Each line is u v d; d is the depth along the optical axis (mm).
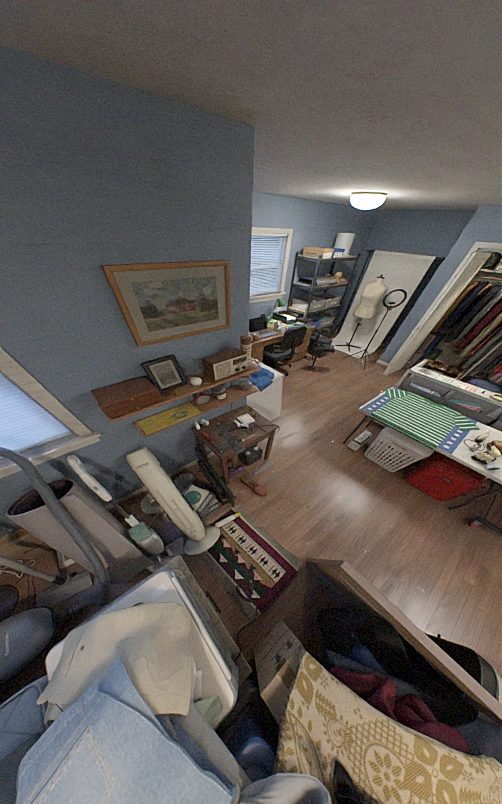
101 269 766
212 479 1778
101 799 480
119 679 636
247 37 389
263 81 507
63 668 719
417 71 448
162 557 1532
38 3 348
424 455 1797
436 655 722
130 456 1401
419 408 1981
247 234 976
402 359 3533
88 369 969
